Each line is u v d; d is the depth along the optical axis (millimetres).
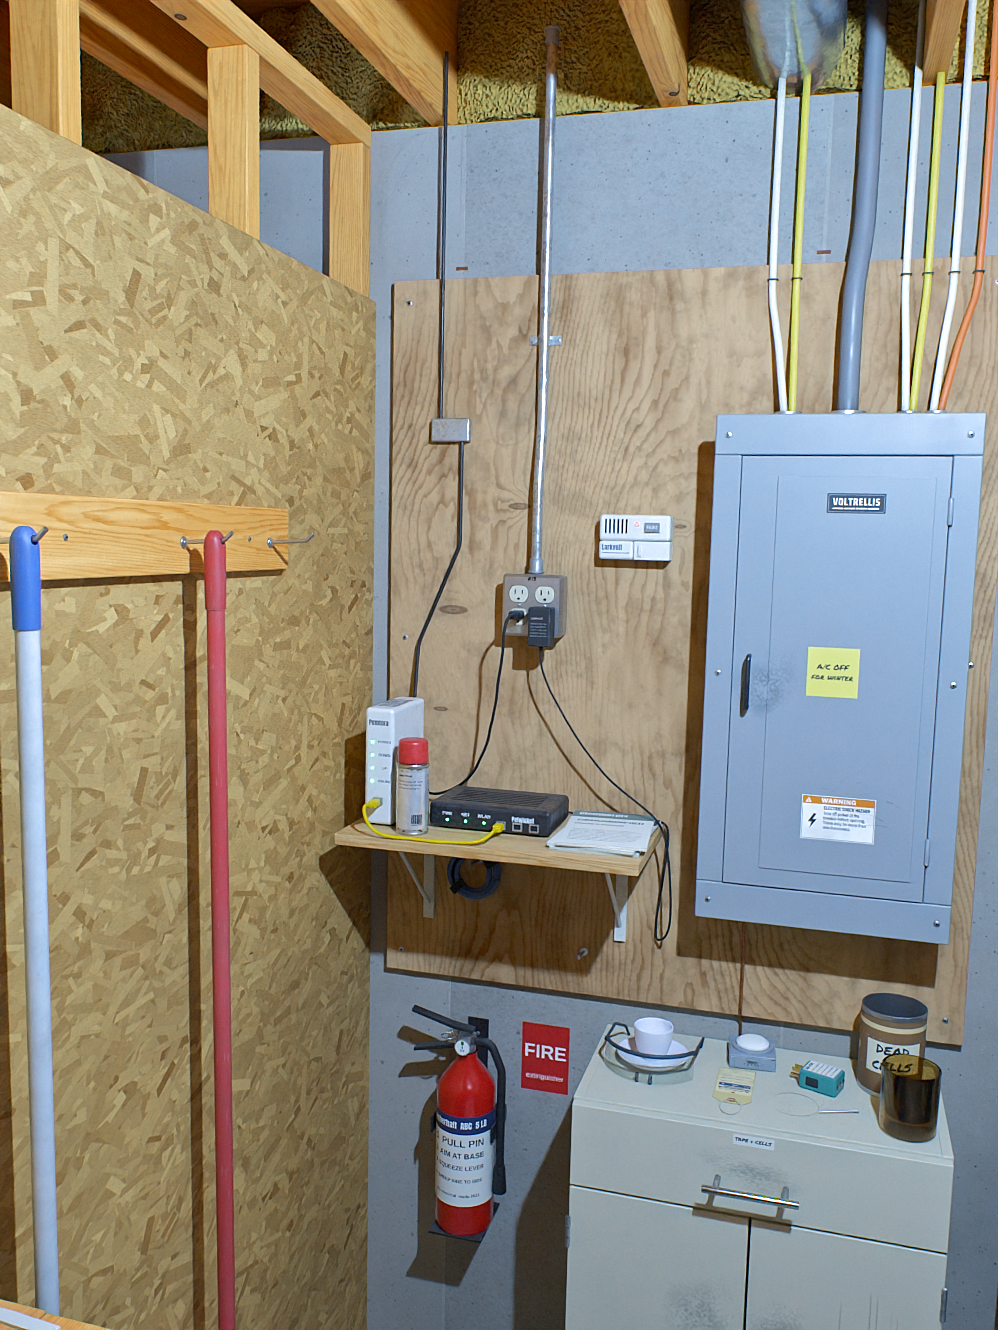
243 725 1647
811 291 1804
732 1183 1702
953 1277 1926
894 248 1780
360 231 1982
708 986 1972
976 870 1845
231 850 1634
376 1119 2206
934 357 1764
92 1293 1368
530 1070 2103
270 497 1688
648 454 1903
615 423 1913
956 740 1702
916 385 1738
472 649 2028
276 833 1766
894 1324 1656
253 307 1609
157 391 1395
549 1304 2144
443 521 2017
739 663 1777
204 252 1479
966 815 1823
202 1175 1605
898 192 1770
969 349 1748
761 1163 1686
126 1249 1433
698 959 1972
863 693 1727
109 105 2140
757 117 1816
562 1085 2088
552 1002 2077
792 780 1771
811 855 1776
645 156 1871
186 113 1955
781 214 1821
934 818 1723
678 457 1890
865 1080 1811
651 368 1887
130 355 1338
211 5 1486
